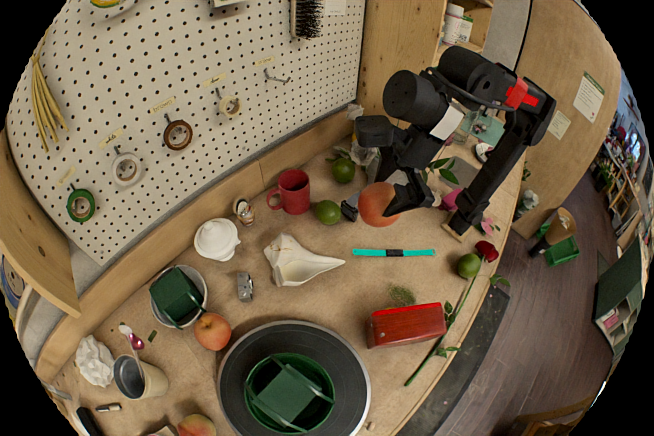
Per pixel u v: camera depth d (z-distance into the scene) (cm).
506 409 86.0
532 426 55.5
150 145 36.1
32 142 14.3
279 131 61.1
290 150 70.6
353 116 61.0
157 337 44.0
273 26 39.8
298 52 49.1
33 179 16.9
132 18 19.2
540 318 123.1
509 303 134.5
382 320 41.3
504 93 25.8
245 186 64.7
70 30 10.2
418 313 41.5
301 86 56.9
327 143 83.3
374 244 62.2
